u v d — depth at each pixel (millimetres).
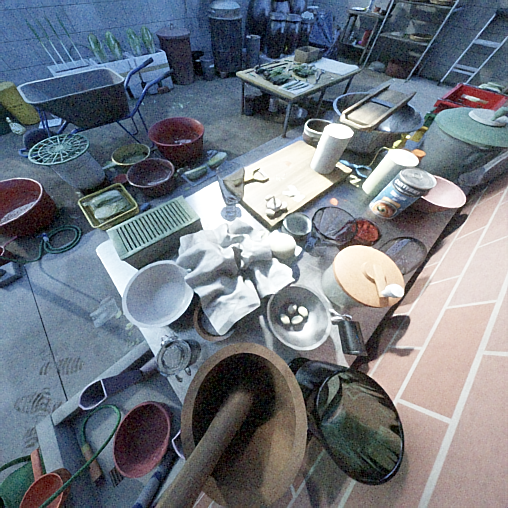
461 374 191
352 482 190
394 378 252
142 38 2356
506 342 182
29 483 652
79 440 800
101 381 642
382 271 291
